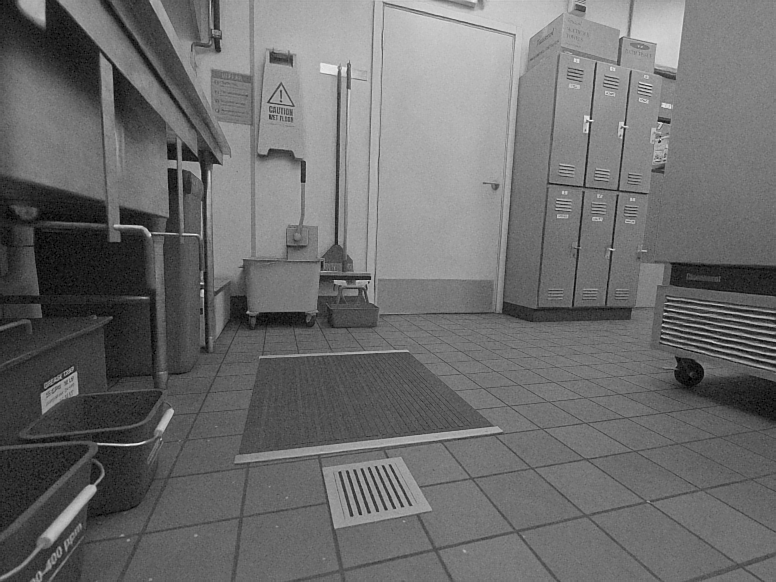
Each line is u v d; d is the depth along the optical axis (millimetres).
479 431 975
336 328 2181
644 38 3057
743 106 1114
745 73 1109
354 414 1052
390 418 1032
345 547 586
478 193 2786
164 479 738
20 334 746
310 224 2452
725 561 586
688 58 1263
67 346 769
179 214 949
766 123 1061
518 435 970
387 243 2625
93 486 484
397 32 2465
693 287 1391
